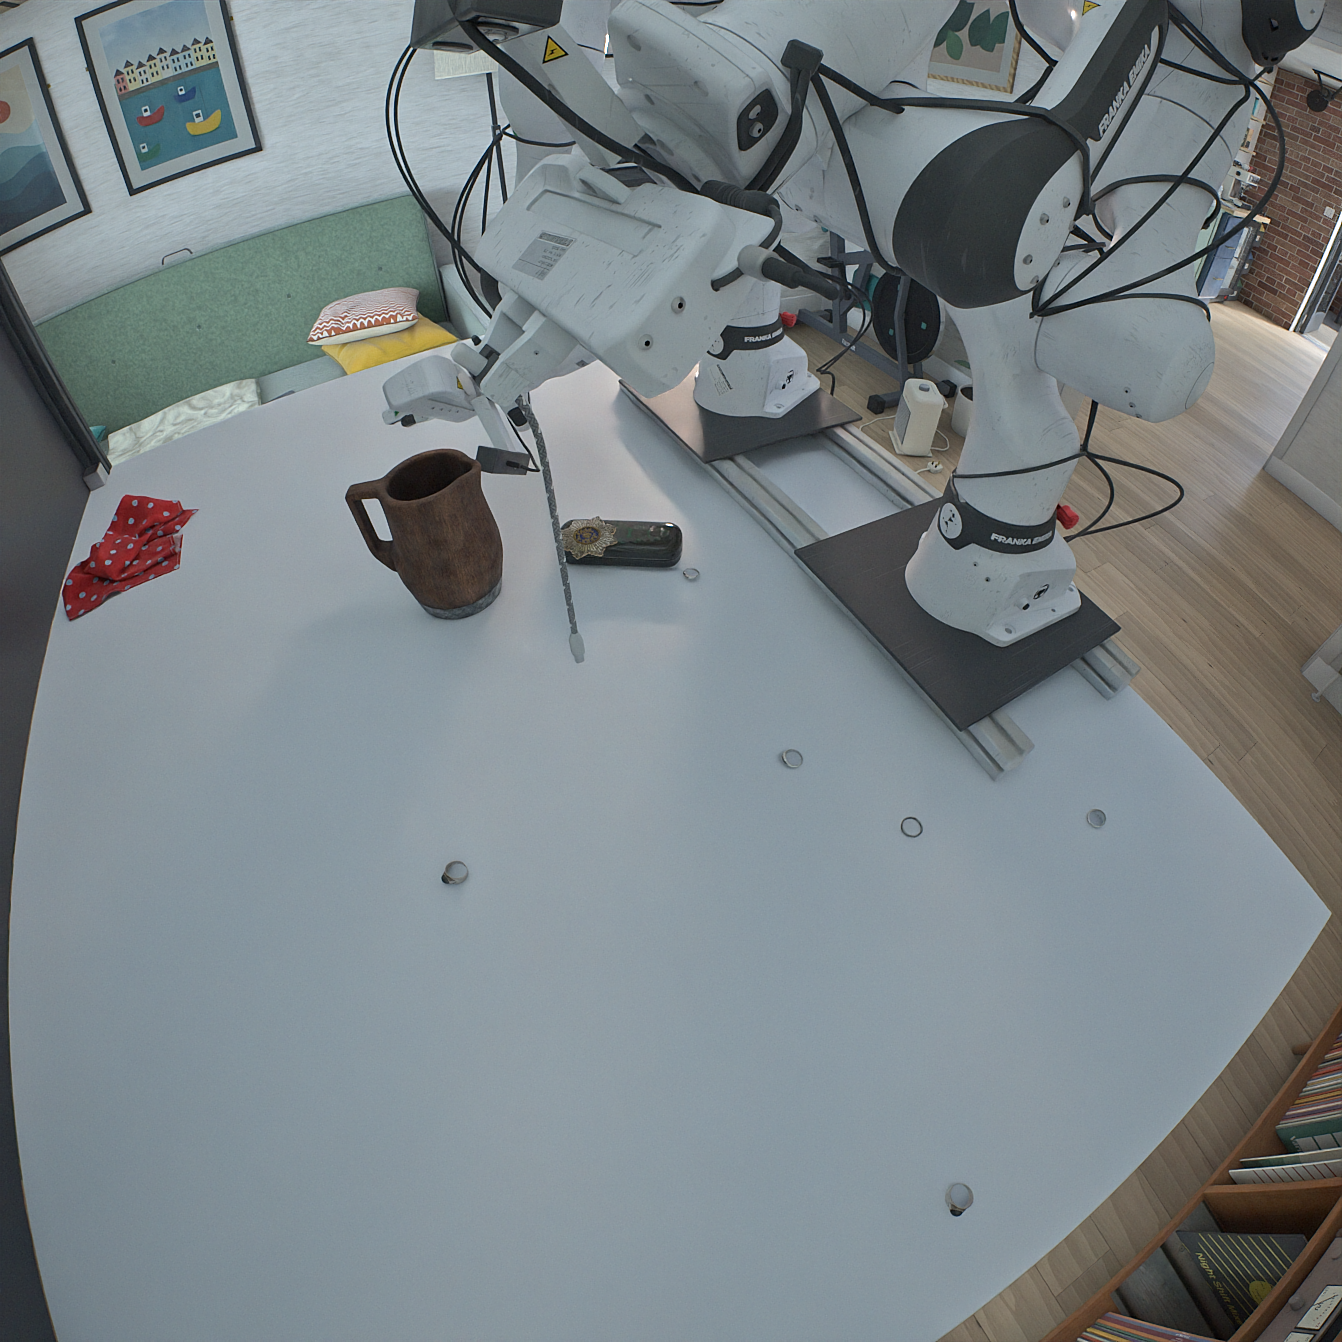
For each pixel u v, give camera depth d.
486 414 0.764
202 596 0.802
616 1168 0.407
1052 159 0.218
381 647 0.732
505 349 0.298
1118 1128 0.392
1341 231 3.294
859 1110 0.427
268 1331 0.306
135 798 0.600
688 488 0.912
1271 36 0.225
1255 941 0.472
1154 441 2.555
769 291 0.820
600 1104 0.437
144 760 0.632
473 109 1.965
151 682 0.705
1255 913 0.490
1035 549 0.594
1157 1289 0.649
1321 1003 1.035
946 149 0.232
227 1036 0.455
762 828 0.584
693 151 0.231
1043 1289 0.794
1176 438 2.591
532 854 0.571
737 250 0.205
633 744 0.644
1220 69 0.281
